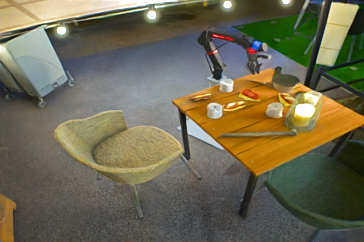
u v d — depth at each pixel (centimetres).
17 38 219.4
